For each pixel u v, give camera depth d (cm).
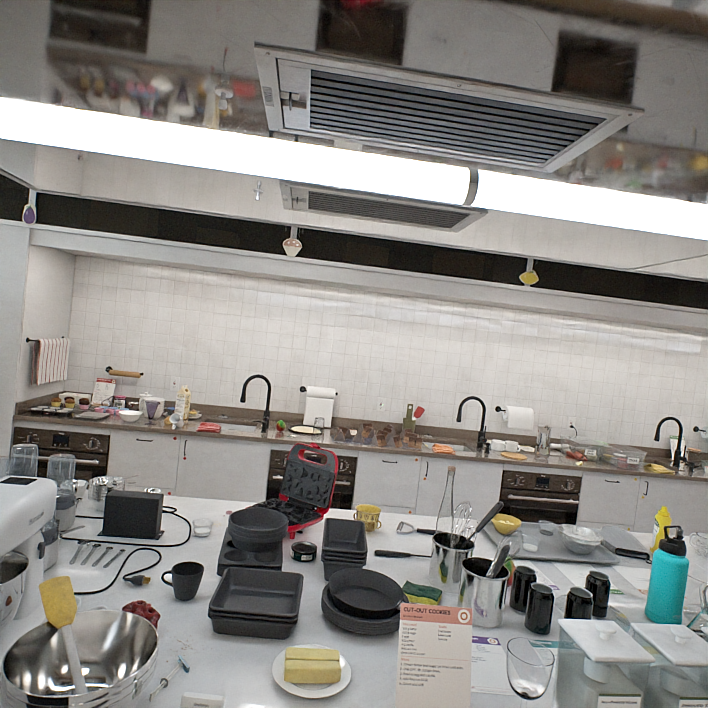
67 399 367.4
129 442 341.4
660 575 146.8
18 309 328.4
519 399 434.8
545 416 437.9
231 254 342.0
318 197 153.1
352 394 420.3
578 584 166.9
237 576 136.8
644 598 162.4
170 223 335.6
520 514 403.6
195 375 407.0
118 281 397.6
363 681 108.5
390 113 90.3
